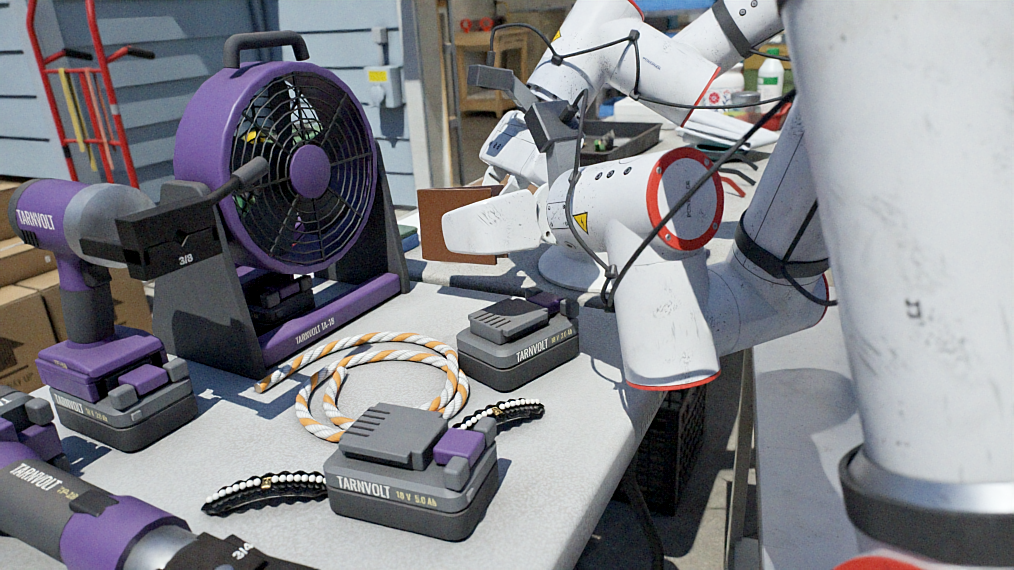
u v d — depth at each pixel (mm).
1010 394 270
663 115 813
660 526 1547
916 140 272
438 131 3557
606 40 783
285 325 789
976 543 270
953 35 264
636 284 543
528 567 471
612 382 694
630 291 548
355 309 859
